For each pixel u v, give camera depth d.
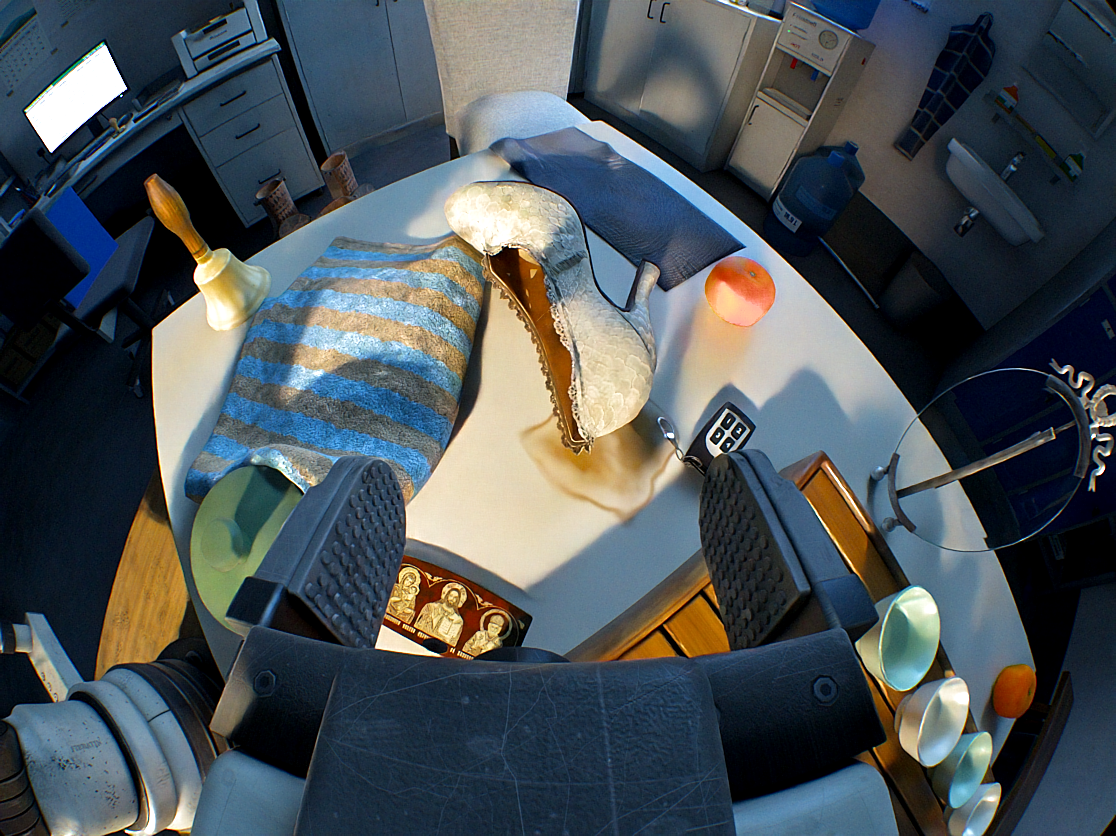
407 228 0.345
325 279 0.282
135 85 0.688
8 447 0.795
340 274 0.284
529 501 0.249
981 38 0.383
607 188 0.382
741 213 1.533
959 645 0.202
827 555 0.061
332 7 0.868
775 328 0.321
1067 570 0.731
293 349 0.252
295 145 1.154
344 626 0.072
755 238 0.372
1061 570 0.731
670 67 1.341
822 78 0.999
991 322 1.033
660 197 0.383
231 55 0.779
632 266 0.337
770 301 0.286
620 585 0.231
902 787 0.123
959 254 1.051
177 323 0.292
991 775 0.100
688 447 0.270
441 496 0.247
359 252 0.317
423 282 0.273
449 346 0.261
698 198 0.393
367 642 0.081
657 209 0.373
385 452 0.216
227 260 0.259
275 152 1.118
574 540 0.241
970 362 1.051
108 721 0.087
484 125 0.856
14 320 0.384
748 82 1.190
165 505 0.301
